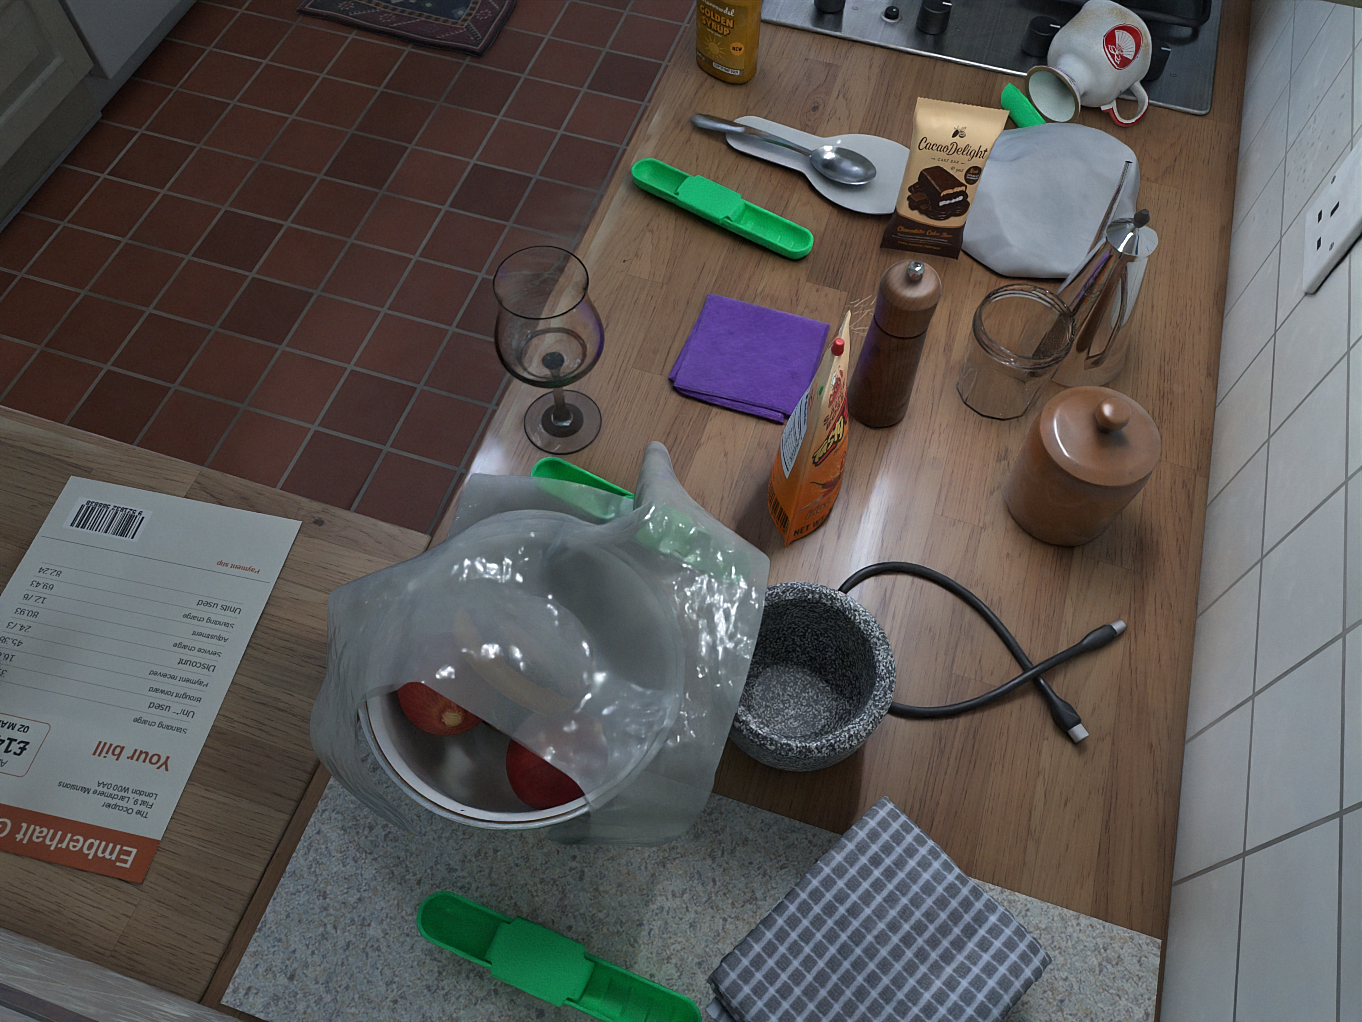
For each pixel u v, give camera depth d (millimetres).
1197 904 695
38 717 797
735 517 888
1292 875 588
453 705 695
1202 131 1124
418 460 1982
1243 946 619
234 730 794
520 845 753
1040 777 782
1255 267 948
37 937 722
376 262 2222
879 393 892
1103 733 799
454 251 2239
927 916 667
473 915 724
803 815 767
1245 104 1135
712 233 1046
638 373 961
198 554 865
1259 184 1006
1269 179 981
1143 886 745
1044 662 811
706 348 965
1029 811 770
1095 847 758
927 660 827
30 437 921
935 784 779
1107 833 763
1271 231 933
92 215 2281
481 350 2111
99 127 2415
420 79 2505
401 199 2312
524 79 2508
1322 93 904
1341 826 553
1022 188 1005
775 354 963
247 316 2148
